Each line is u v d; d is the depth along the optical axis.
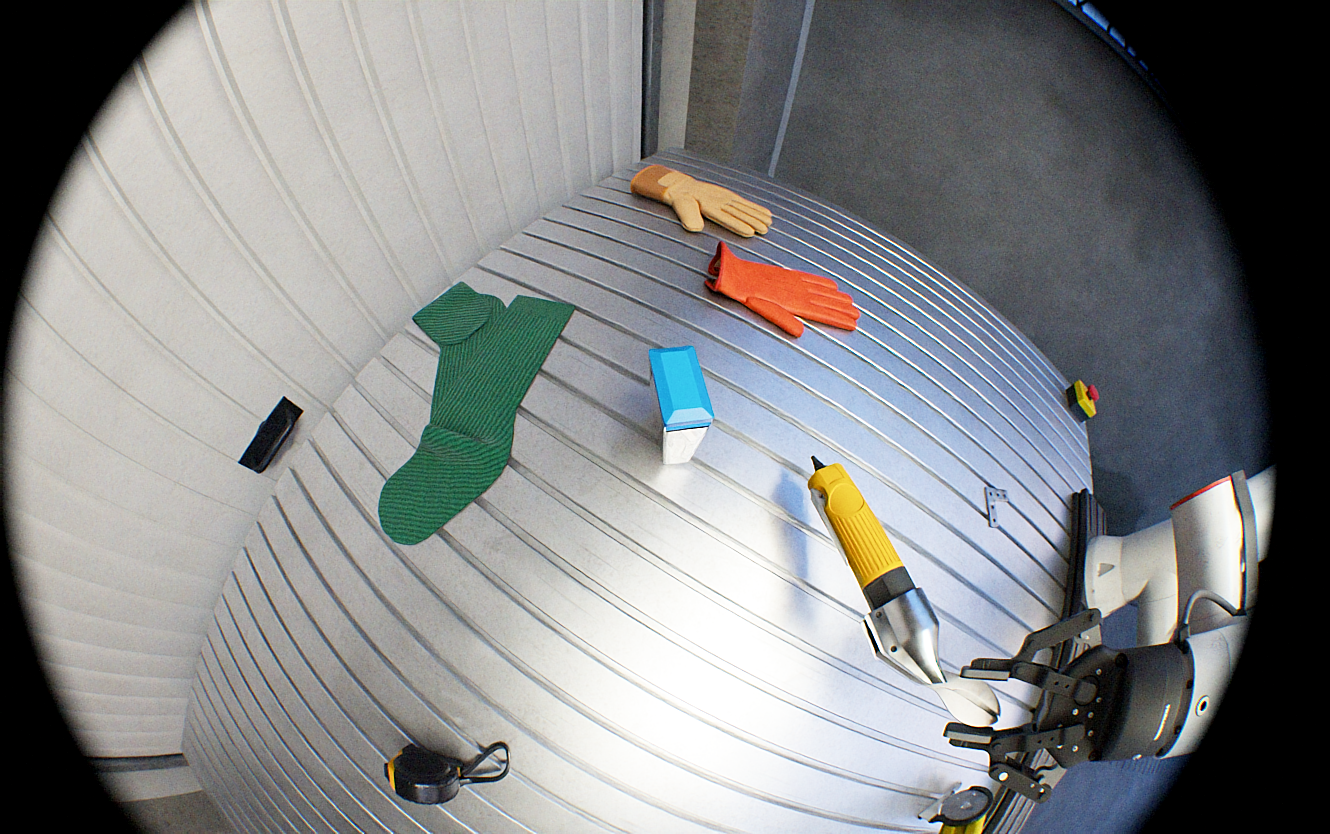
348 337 0.500
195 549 0.303
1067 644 0.219
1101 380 0.635
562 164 0.671
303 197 0.279
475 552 0.332
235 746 0.169
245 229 0.225
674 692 0.281
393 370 0.437
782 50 0.544
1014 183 0.516
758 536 0.341
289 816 0.140
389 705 0.257
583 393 0.409
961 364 0.446
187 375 0.235
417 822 0.195
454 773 0.212
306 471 0.361
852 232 0.578
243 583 0.287
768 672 0.286
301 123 0.195
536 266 0.499
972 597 0.299
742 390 0.413
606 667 0.291
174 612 0.243
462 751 0.245
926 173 0.747
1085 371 0.695
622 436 0.384
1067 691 0.068
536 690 0.279
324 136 0.243
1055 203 0.432
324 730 0.228
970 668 0.140
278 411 0.424
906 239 1.015
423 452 0.362
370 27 0.149
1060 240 0.504
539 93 0.471
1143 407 0.459
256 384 0.364
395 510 0.342
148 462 0.190
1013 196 0.554
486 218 0.613
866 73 0.572
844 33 0.478
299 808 0.155
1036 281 0.693
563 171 0.690
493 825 0.207
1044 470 0.367
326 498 0.347
